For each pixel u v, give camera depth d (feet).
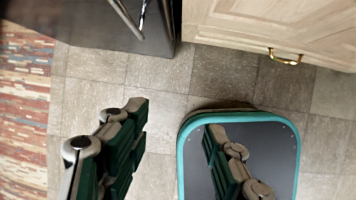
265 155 1.902
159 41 1.650
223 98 2.714
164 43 1.697
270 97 2.703
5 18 1.279
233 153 0.315
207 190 1.943
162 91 2.717
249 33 1.749
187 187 1.943
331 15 1.065
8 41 2.663
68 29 1.586
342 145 2.751
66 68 2.706
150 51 2.180
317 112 2.711
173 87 2.710
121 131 0.260
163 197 2.858
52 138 2.804
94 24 1.366
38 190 2.879
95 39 1.903
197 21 1.659
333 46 1.570
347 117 2.710
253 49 2.261
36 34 2.650
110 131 0.253
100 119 0.291
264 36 1.749
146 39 1.643
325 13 1.094
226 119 1.880
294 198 1.947
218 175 0.296
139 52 2.351
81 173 0.176
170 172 2.821
